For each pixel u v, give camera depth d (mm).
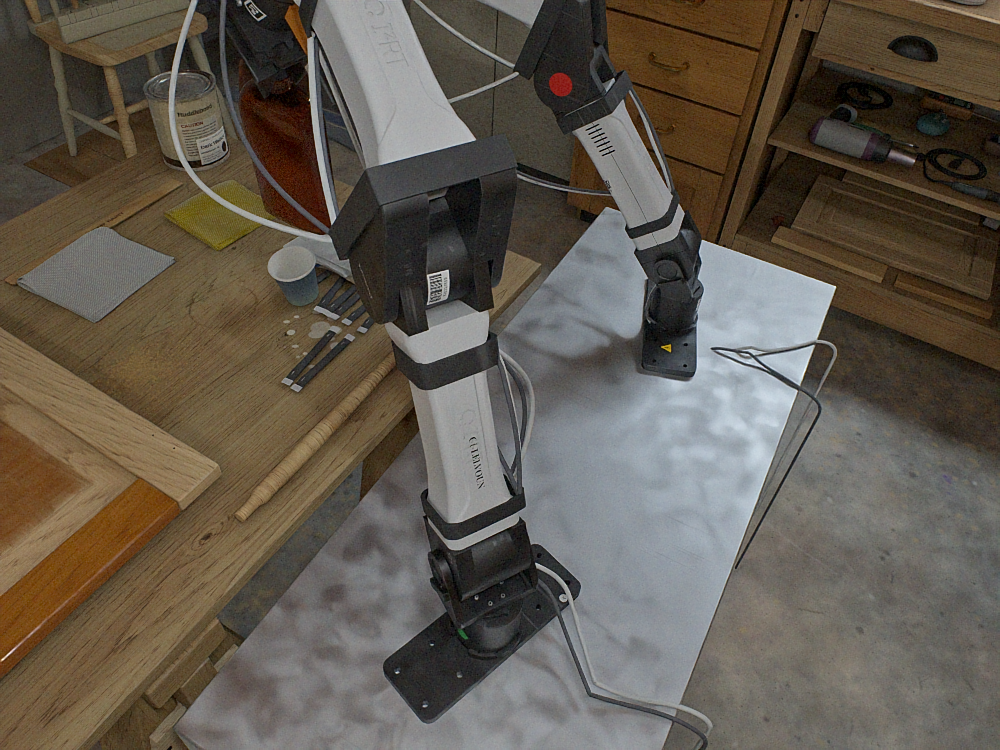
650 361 973
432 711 654
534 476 848
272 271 977
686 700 1381
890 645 1476
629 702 678
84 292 994
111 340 943
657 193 897
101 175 1199
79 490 744
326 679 677
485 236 487
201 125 1176
